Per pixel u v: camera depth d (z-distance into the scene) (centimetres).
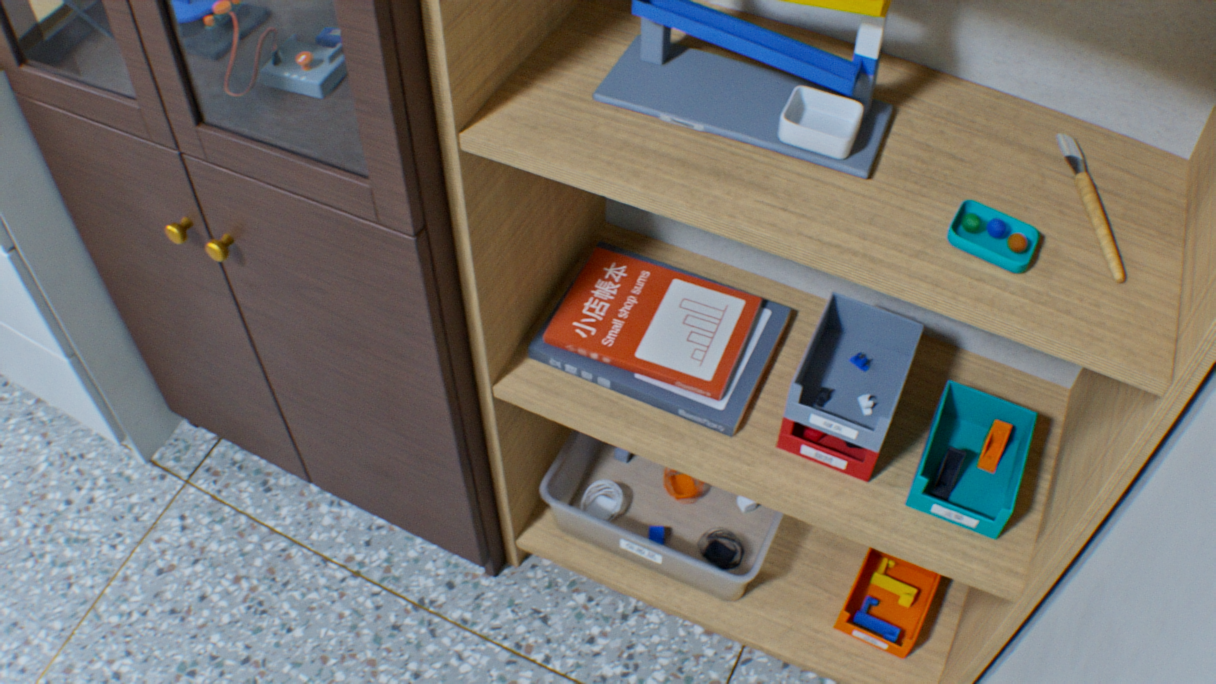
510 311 111.9
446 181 91.4
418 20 78.3
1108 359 71.5
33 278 123.5
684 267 126.1
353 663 138.3
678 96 88.4
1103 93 86.6
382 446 126.6
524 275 112.1
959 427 110.1
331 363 116.7
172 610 142.3
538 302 118.9
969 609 128.8
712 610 135.7
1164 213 81.6
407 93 80.9
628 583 138.3
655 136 86.4
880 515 104.1
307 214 96.3
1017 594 98.0
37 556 146.9
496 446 123.5
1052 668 85.7
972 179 83.6
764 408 112.8
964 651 119.0
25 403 165.8
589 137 86.3
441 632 141.7
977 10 87.1
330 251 99.2
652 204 82.4
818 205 81.2
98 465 158.1
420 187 88.7
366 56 76.5
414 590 145.8
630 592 137.8
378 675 137.3
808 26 97.0
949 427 110.1
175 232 106.4
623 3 99.7
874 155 83.9
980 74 91.7
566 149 85.3
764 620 134.7
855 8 75.7
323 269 102.3
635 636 141.6
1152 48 80.9
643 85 89.4
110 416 146.6
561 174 84.6
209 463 158.9
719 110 87.2
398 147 82.9
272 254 105.0
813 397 105.7
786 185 82.7
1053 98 89.6
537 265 114.6
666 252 127.7
